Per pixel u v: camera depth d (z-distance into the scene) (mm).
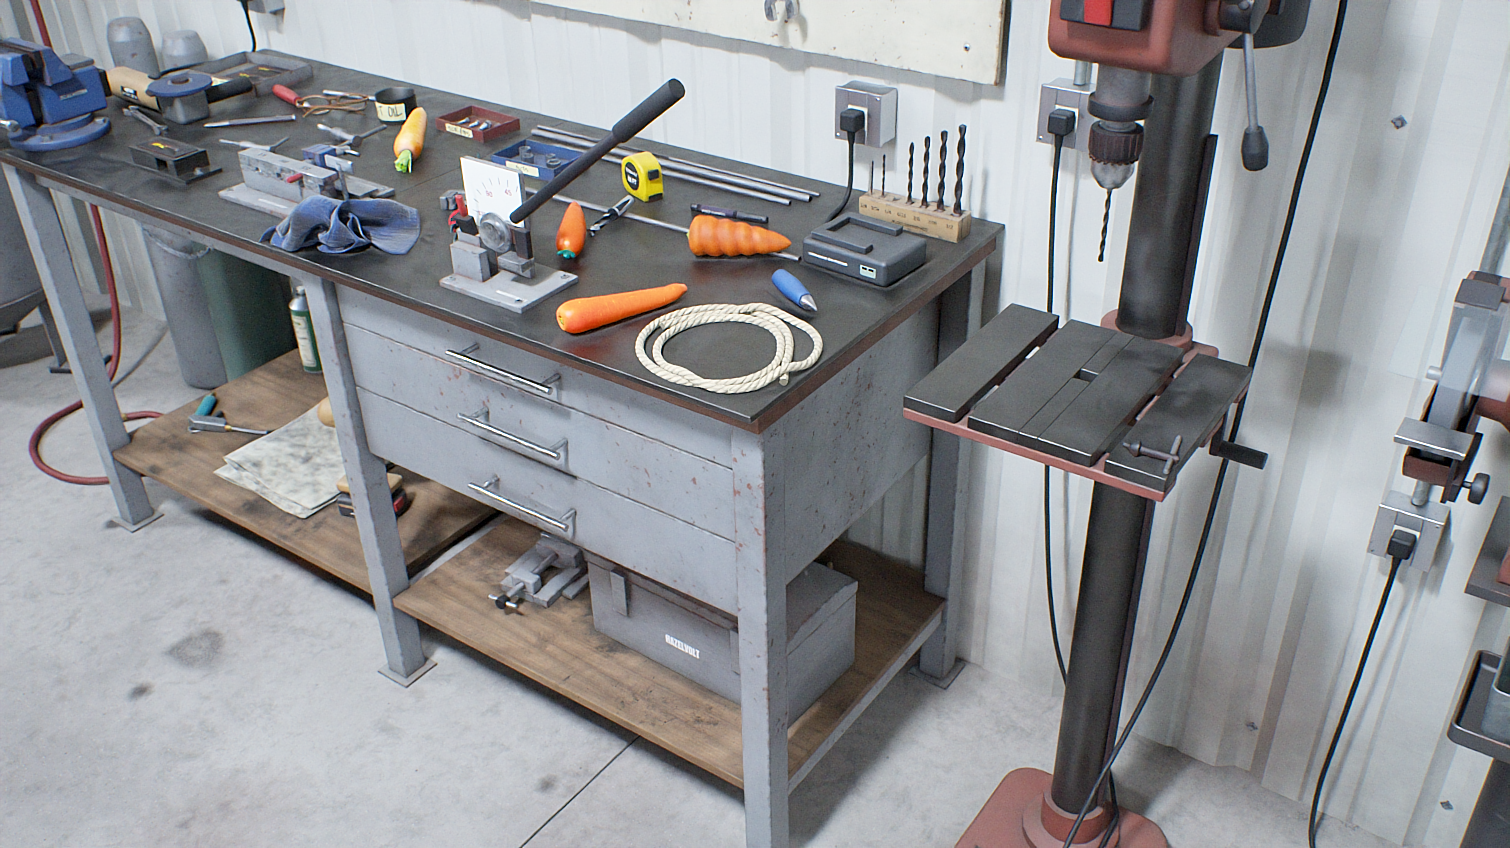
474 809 2257
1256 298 1881
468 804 2267
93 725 2445
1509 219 1627
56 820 2256
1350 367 1867
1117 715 1951
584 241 1990
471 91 2631
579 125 2480
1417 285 1743
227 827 2235
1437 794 2093
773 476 1716
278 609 2715
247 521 2638
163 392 3472
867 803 2251
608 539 1982
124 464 2897
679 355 1727
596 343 1759
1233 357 1940
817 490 1948
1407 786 2096
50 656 2608
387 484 2332
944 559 2349
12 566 2856
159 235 3238
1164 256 1555
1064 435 1398
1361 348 1838
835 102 2081
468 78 2619
